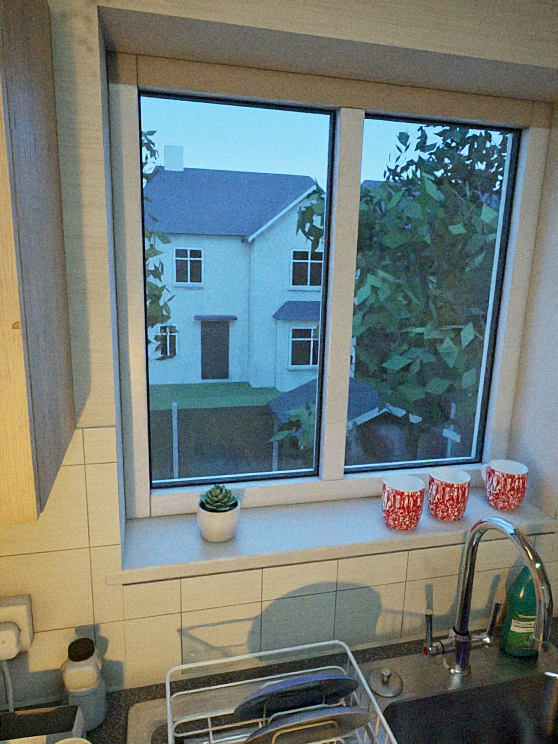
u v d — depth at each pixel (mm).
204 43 847
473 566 969
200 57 908
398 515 1054
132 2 734
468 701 987
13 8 504
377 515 1129
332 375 1121
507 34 876
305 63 922
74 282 797
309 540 1022
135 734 866
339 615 1046
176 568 934
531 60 896
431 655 989
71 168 761
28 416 526
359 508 1158
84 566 892
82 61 735
